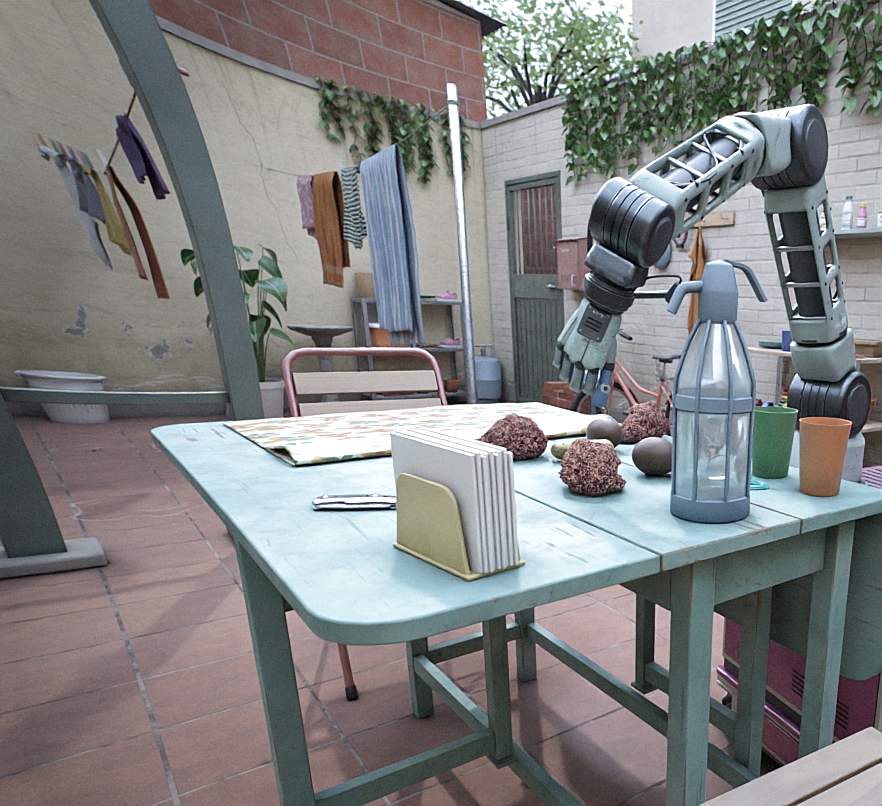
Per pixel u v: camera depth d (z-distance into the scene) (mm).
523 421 1148
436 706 1800
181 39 5112
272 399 5154
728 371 817
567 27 9647
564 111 5275
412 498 698
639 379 5337
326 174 4534
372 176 3962
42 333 4984
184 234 5246
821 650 1088
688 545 787
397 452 717
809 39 3730
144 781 1506
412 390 2029
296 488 944
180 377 5407
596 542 784
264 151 5422
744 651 1289
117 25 2418
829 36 3641
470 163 6395
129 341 5199
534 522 844
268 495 908
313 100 5545
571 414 1647
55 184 4911
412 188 6128
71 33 4893
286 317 5748
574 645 2141
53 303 4982
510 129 6022
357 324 6094
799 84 3753
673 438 863
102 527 2981
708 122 4305
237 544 940
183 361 5396
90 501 3309
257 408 2806
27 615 2222
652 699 1868
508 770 1569
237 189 5370
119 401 2570
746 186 4226
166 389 5374
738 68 4036
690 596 847
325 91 5539
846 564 1056
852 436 1406
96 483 3593
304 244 5706
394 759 1589
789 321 1305
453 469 656
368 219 4138
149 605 2292
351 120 5674
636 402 5138
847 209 3621
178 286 5284
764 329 4324
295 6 5544
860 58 3536
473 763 1587
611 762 1610
